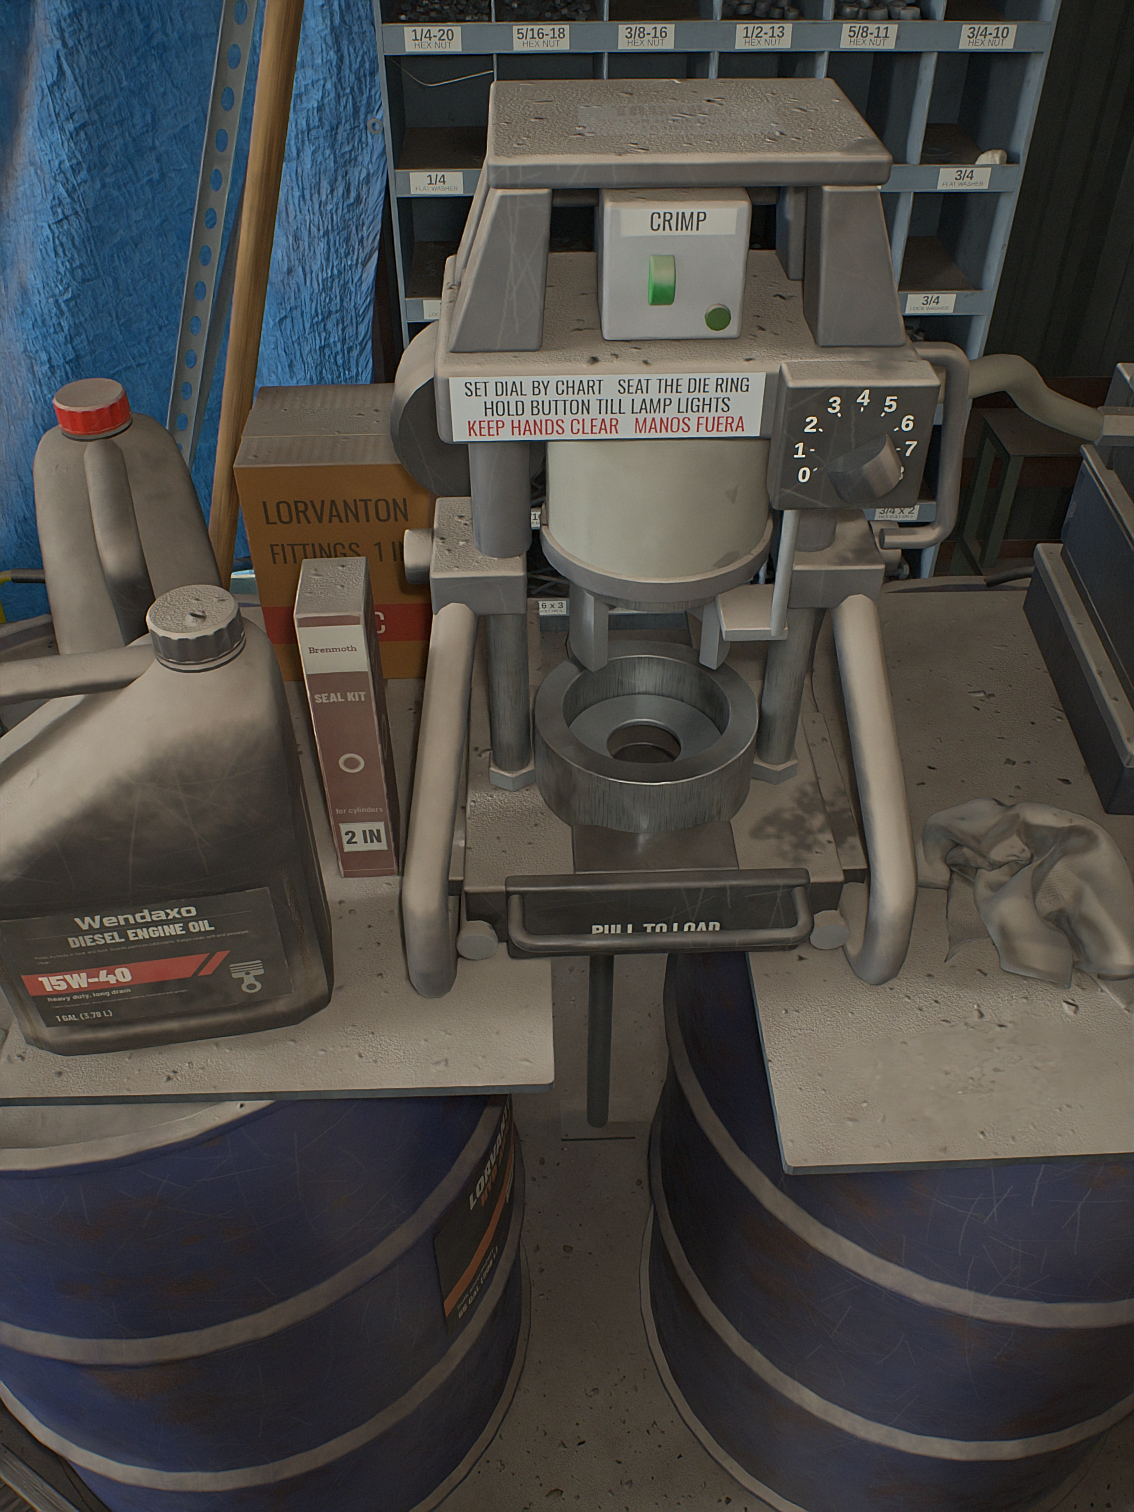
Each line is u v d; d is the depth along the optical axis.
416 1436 1.215
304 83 1.829
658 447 0.608
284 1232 0.861
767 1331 1.131
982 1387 1.026
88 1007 0.724
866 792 0.720
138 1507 1.196
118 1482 1.102
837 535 0.719
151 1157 0.731
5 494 2.180
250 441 0.921
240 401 0.970
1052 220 2.227
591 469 0.630
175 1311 0.877
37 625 1.107
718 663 0.738
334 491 0.911
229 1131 0.744
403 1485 1.267
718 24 1.539
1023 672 1.037
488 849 0.784
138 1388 0.959
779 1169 0.969
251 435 0.927
